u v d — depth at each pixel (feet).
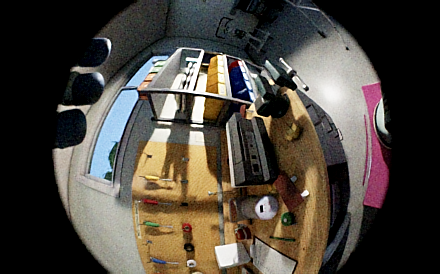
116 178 1.640
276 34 3.835
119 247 0.881
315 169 0.742
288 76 0.809
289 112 1.104
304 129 0.901
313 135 0.793
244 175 1.051
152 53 4.209
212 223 2.007
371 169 0.364
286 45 3.445
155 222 1.620
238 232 1.574
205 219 2.005
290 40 3.042
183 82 2.101
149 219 1.598
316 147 0.755
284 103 1.115
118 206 1.420
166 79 2.336
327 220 0.467
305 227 0.655
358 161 1.236
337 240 0.594
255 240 1.327
